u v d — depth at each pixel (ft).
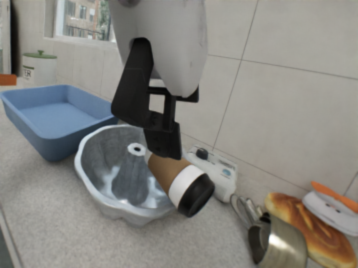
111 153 1.345
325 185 1.109
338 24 1.006
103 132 1.306
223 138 1.573
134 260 0.736
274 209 1.048
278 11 1.216
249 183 1.362
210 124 1.645
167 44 0.264
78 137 1.361
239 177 1.423
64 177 1.151
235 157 1.514
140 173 1.013
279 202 1.051
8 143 1.397
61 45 3.543
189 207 0.599
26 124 1.256
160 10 0.244
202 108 1.685
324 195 1.021
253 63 1.361
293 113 1.212
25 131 1.425
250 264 0.767
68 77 3.458
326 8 1.037
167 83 0.302
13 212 0.857
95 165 1.187
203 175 0.663
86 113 2.230
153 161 0.805
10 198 0.930
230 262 0.770
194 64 0.310
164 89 0.347
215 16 1.523
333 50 1.036
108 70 2.598
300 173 1.205
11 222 0.807
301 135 1.189
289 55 1.199
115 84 2.521
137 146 1.083
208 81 1.622
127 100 0.247
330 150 1.083
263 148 1.361
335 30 1.020
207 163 1.244
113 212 0.749
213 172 1.156
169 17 0.244
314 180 1.150
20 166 1.177
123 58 0.331
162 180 0.725
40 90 2.199
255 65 1.353
